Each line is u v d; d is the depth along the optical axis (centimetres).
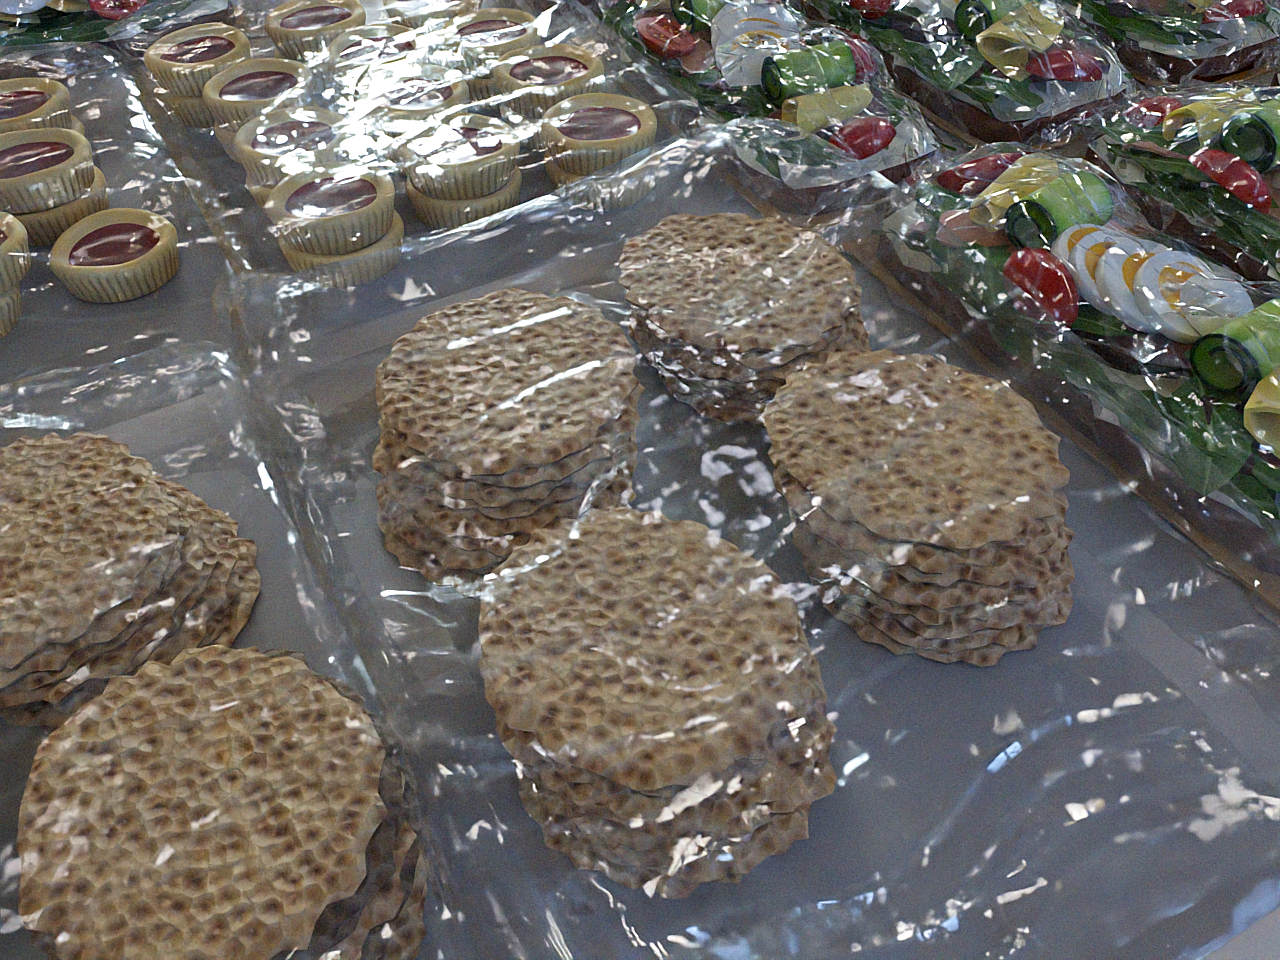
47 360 46.7
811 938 28.8
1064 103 56.5
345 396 44.5
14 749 33.5
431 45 63.4
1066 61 55.5
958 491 34.8
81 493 35.8
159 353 46.9
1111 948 28.4
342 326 47.8
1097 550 37.7
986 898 29.4
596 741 28.8
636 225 52.7
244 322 48.2
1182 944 28.4
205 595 35.7
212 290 50.0
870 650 35.1
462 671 35.0
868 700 33.8
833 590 35.9
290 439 42.8
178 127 60.9
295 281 50.3
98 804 27.9
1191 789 31.4
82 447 37.4
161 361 46.5
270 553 38.7
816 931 28.9
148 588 33.7
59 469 36.7
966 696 33.8
